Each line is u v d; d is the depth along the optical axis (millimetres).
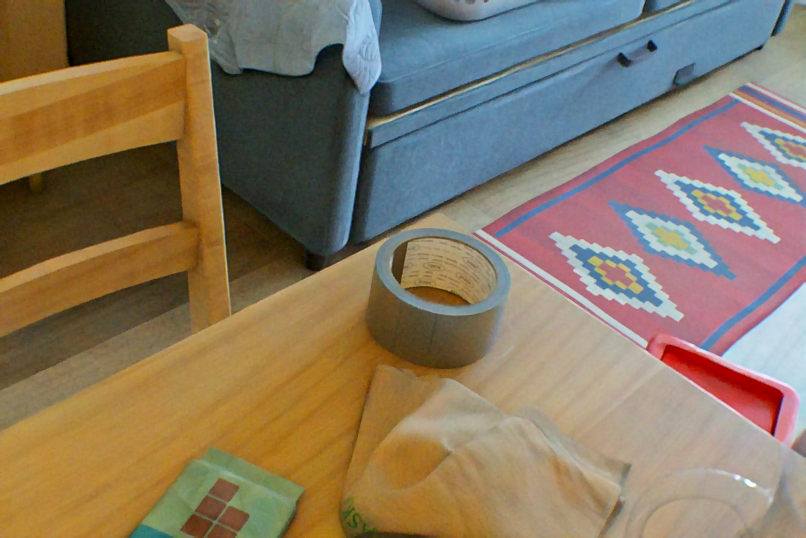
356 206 1950
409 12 2004
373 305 747
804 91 3082
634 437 714
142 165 2205
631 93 2606
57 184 2101
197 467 616
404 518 581
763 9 3003
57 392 1652
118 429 646
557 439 686
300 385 702
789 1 3141
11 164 757
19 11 1757
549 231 2245
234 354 716
